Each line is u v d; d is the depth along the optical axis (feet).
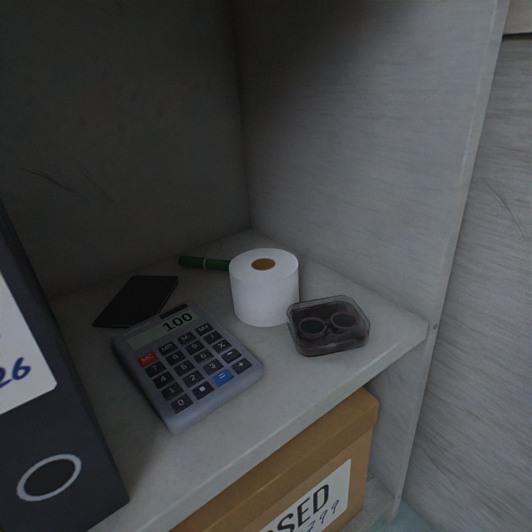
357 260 1.539
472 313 1.377
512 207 1.137
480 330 1.375
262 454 0.996
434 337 1.414
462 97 0.989
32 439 0.649
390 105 1.168
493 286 1.274
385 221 1.347
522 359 1.282
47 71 1.327
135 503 0.858
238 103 1.820
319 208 1.618
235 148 1.904
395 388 1.630
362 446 1.567
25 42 1.262
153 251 1.845
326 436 1.349
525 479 1.445
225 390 1.078
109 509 0.826
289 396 1.094
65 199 1.518
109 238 1.688
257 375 1.133
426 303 1.328
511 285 1.223
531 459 1.392
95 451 0.742
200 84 1.673
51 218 1.514
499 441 1.481
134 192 1.678
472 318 1.384
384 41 1.110
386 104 1.178
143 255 1.821
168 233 1.857
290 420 1.024
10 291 0.540
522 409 1.349
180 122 1.684
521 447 1.409
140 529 0.812
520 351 1.278
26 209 1.449
